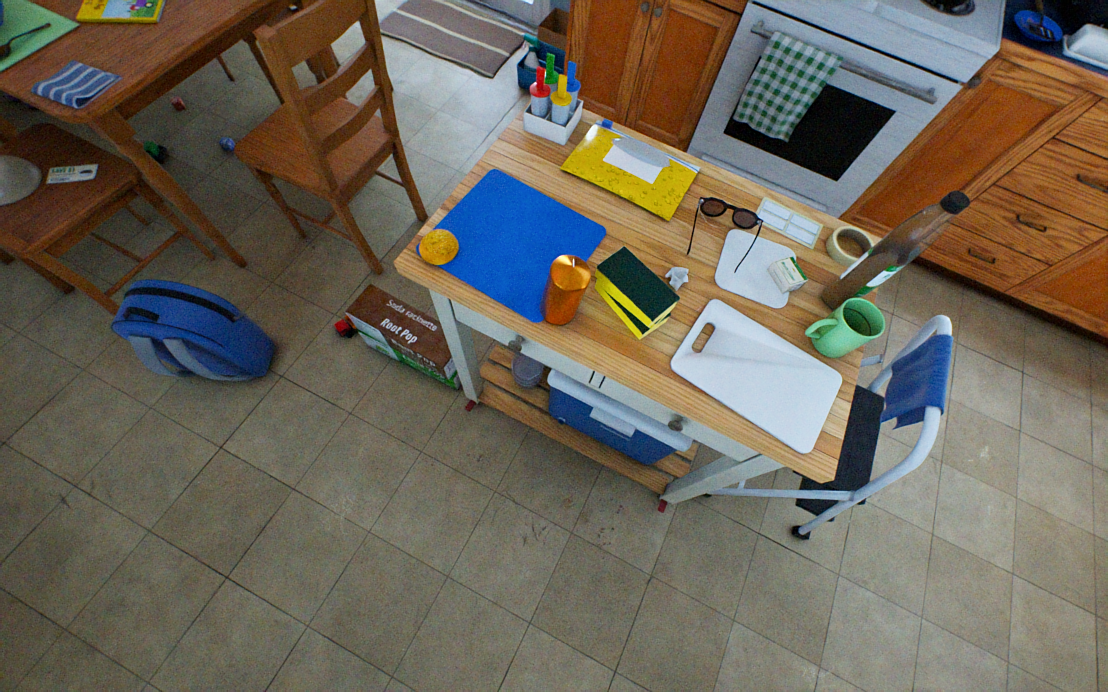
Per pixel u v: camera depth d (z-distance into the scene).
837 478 1.232
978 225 1.835
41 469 1.462
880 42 1.452
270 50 1.023
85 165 1.410
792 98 1.624
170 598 1.357
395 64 2.391
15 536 1.381
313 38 1.099
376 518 1.501
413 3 2.596
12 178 1.316
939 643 1.516
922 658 1.493
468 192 0.937
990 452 1.820
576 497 1.591
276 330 1.730
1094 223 1.648
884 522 1.663
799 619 1.503
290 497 1.501
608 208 0.963
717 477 1.111
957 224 1.869
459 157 2.173
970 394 1.920
